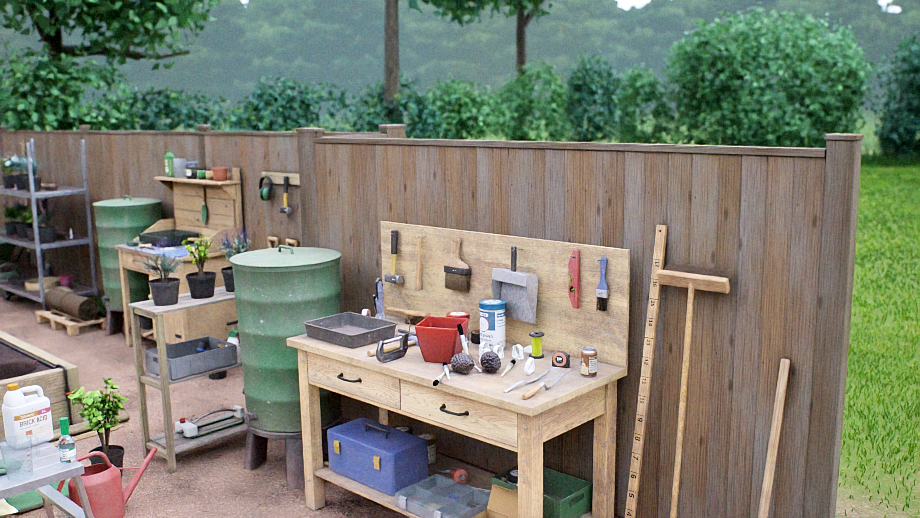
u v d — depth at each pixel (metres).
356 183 4.755
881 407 5.571
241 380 6.389
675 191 3.432
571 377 3.501
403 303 4.499
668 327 3.540
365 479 4.078
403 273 4.466
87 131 8.648
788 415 3.236
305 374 4.169
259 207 6.741
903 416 5.397
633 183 3.559
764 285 3.230
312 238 5.092
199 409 5.767
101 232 7.373
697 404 3.499
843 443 4.976
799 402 3.201
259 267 4.335
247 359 4.520
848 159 2.952
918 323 7.535
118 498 4.186
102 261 7.460
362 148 4.676
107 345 7.396
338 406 4.705
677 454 3.415
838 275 3.033
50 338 7.642
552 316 3.838
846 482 4.479
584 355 3.479
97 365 6.806
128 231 7.329
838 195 2.993
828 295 3.067
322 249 4.723
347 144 4.764
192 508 4.323
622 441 3.776
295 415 4.499
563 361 3.621
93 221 8.856
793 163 3.094
